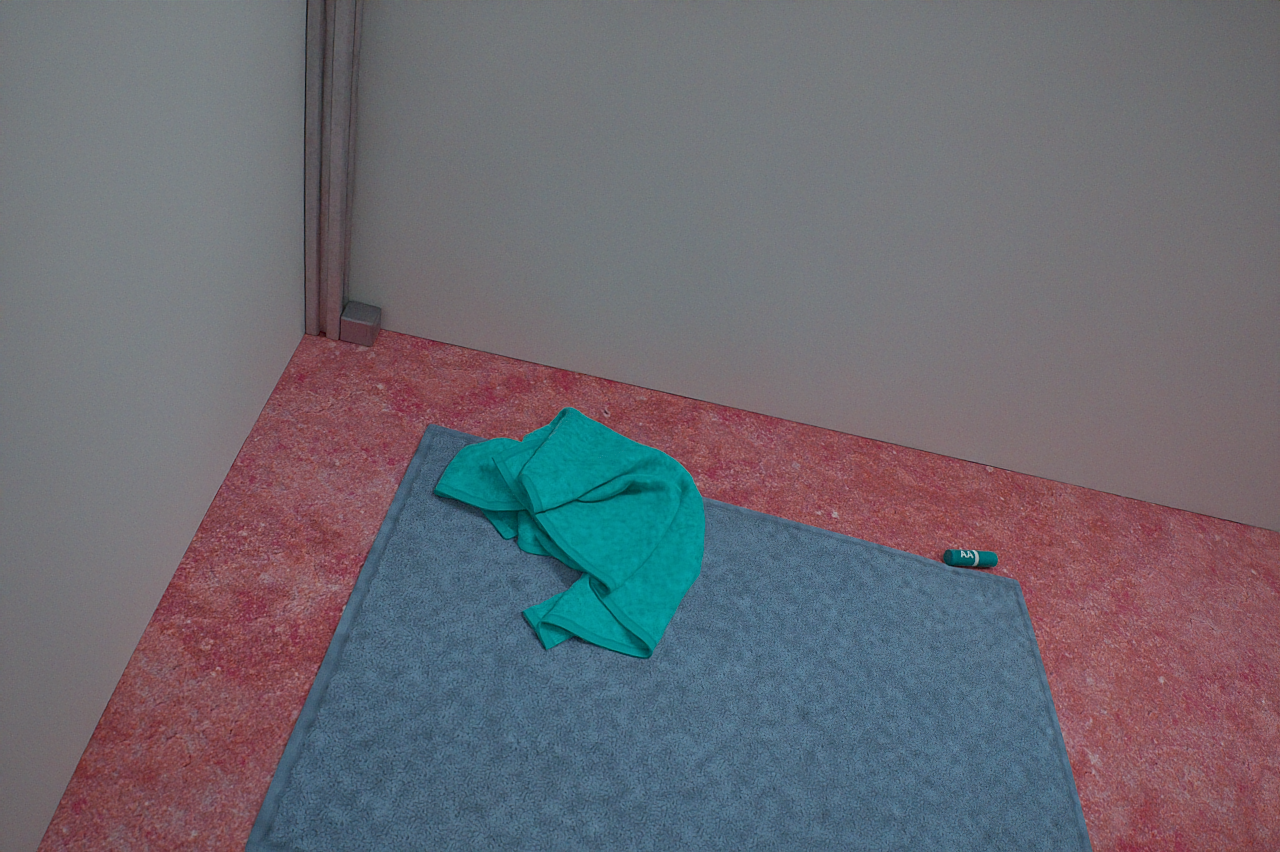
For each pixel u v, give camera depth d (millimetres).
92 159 317
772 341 727
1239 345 706
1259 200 608
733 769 512
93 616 405
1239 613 759
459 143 610
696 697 543
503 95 583
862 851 492
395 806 443
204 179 430
